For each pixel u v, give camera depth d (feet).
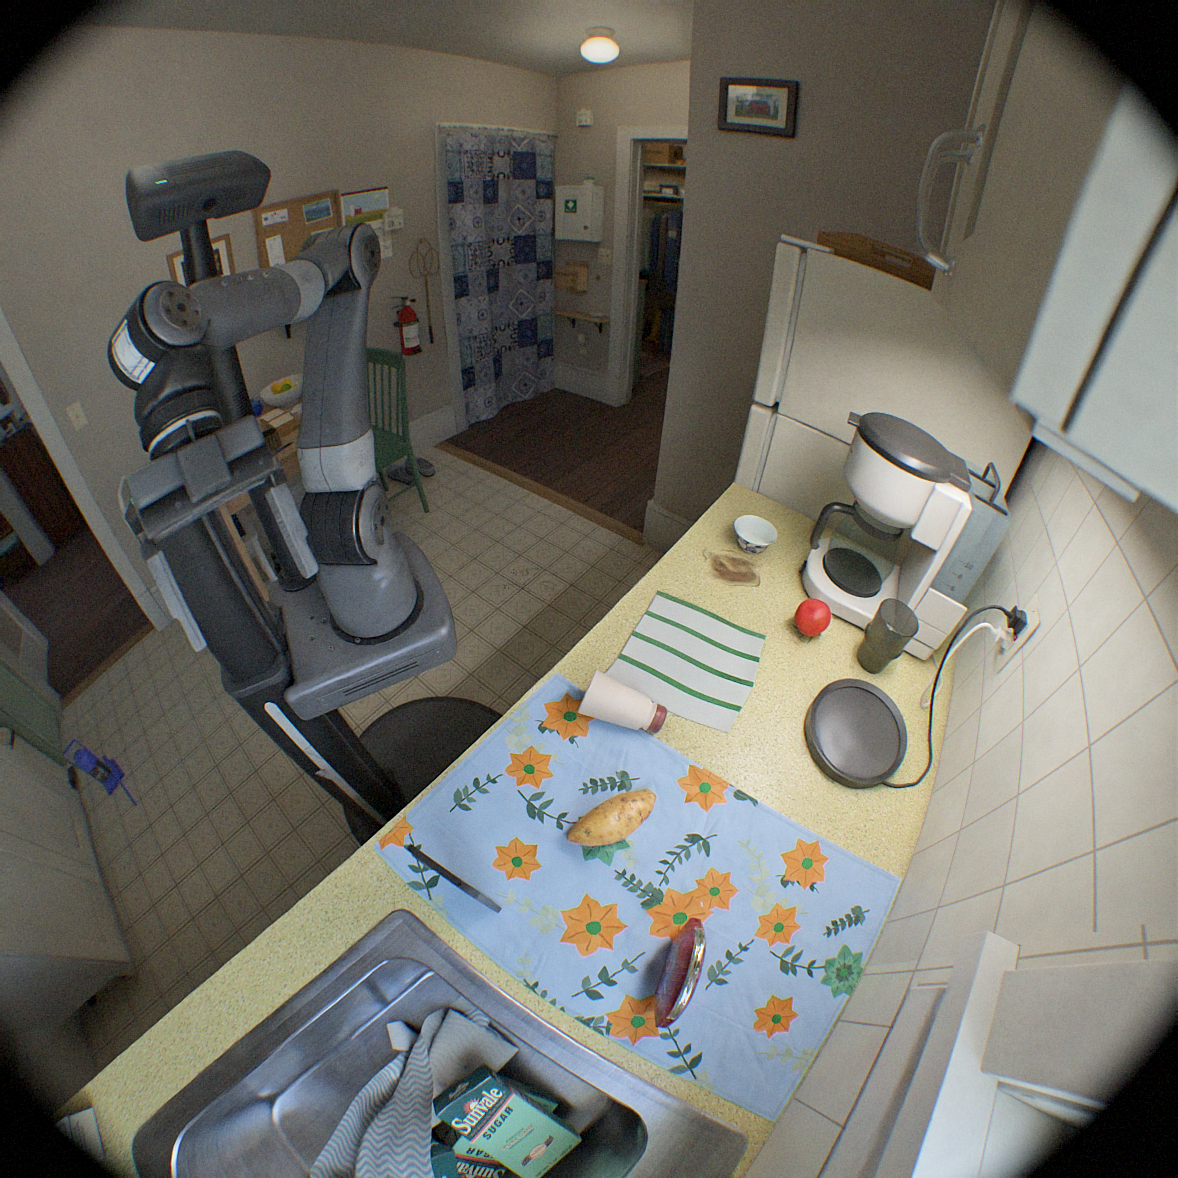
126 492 4.077
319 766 2.500
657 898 1.490
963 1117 0.325
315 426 1.673
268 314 1.045
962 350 1.821
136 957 2.423
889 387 2.316
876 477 1.915
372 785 3.000
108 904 2.668
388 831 1.652
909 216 2.548
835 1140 0.524
